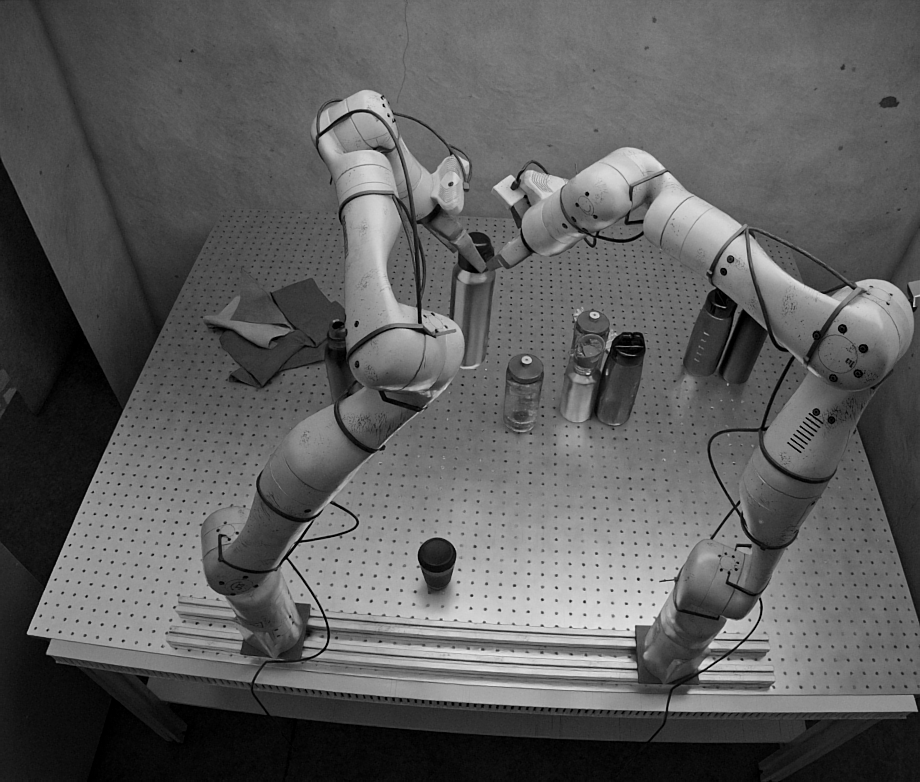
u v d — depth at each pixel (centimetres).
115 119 200.6
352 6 174.0
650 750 179.1
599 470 144.8
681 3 168.2
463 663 116.0
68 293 204.8
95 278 219.8
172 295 254.7
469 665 115.2
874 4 162.5
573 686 115.8
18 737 136.5
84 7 174.8
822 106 185.1
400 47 182.3
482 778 174.9
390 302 70.7
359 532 135.0
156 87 192.8
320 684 115.9
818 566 129.9
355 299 73.5
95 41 182.1
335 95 193.8
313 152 208.2
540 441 149.5
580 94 189.8
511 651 120.7
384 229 76.3
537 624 123.1
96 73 189.4
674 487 142.0
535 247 94.4
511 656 119.3
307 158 209.8
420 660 116.2
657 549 132.8
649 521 136.9
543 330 171.2
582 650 119.5
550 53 181.5
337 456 80.0
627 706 113.6
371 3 173.3
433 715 163.5
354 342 72.3
